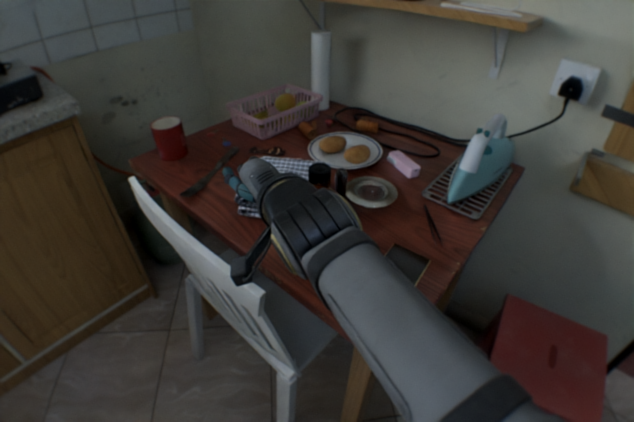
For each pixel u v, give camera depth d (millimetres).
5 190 810
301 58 1241
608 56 631
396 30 945
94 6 1211
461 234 655
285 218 259
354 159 830
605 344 755
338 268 211
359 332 184
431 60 919
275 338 589
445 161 876
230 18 1397
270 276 589
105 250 1137
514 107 828
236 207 719
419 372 151
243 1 1297
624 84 632
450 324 173
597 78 667
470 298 1233
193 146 934
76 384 1091
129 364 1169
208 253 520
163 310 1361
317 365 1189
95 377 1119
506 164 789
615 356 915
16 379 1045
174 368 1167
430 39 892
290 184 318
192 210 711
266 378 1149
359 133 992
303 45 1204
